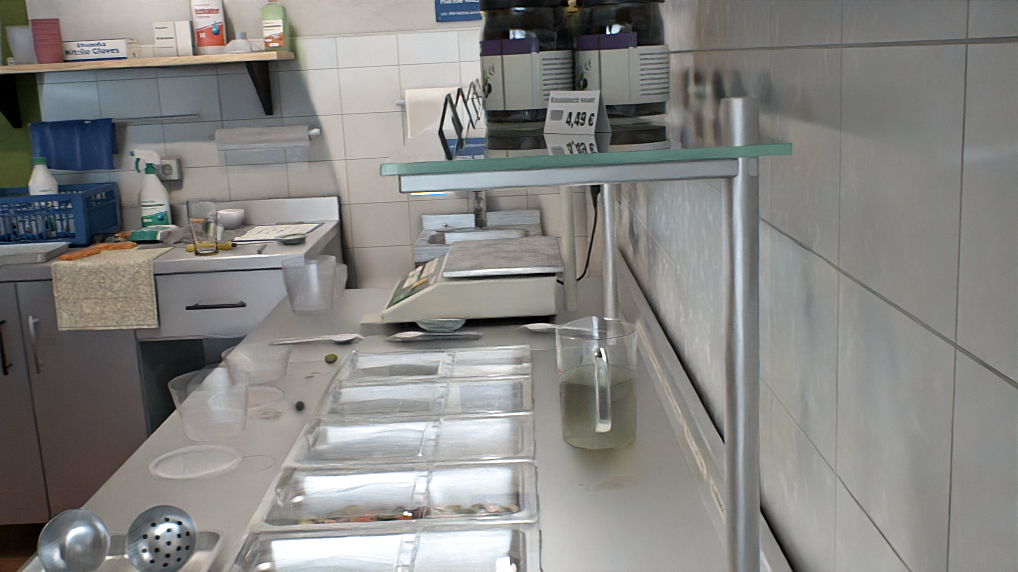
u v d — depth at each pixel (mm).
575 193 3603
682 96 1394
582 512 1205
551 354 1849
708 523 1160
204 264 3009
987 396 506
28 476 3155
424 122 3432
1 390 3100
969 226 516
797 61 817
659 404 1558
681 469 1313
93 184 3544
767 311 961
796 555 897
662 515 1186
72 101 3548
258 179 3599
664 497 1234
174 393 3376
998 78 478
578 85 982
